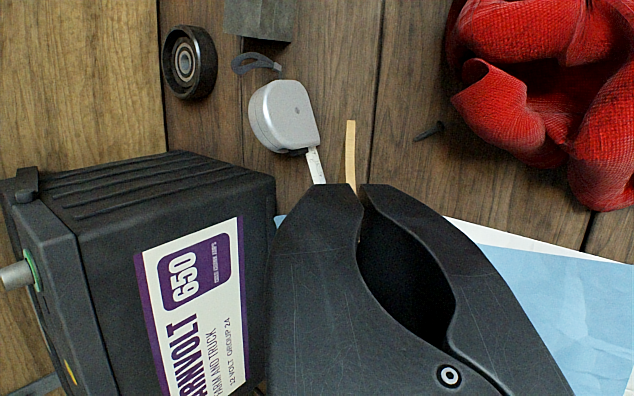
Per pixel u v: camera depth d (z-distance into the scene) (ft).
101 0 1.088
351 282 0.277
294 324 0.242
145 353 0.843
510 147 0.554
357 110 0.855
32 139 1.031
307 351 0.226
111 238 0.712
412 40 0.729
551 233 0.651
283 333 0.236
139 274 0.784
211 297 0.986
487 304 0.267
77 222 0.706
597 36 0.408
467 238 0.339
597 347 0.633
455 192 0.754
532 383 0.214
